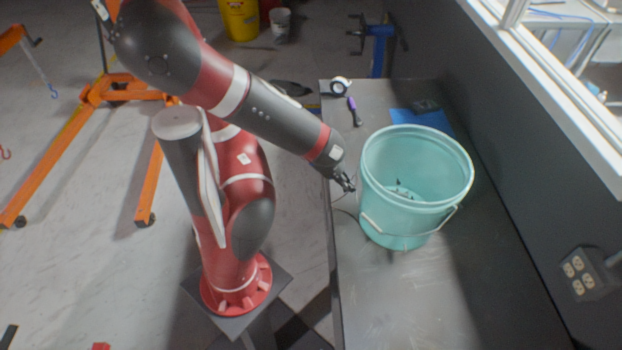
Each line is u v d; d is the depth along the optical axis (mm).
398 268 1024
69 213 2234
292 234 2142
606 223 796
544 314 931
